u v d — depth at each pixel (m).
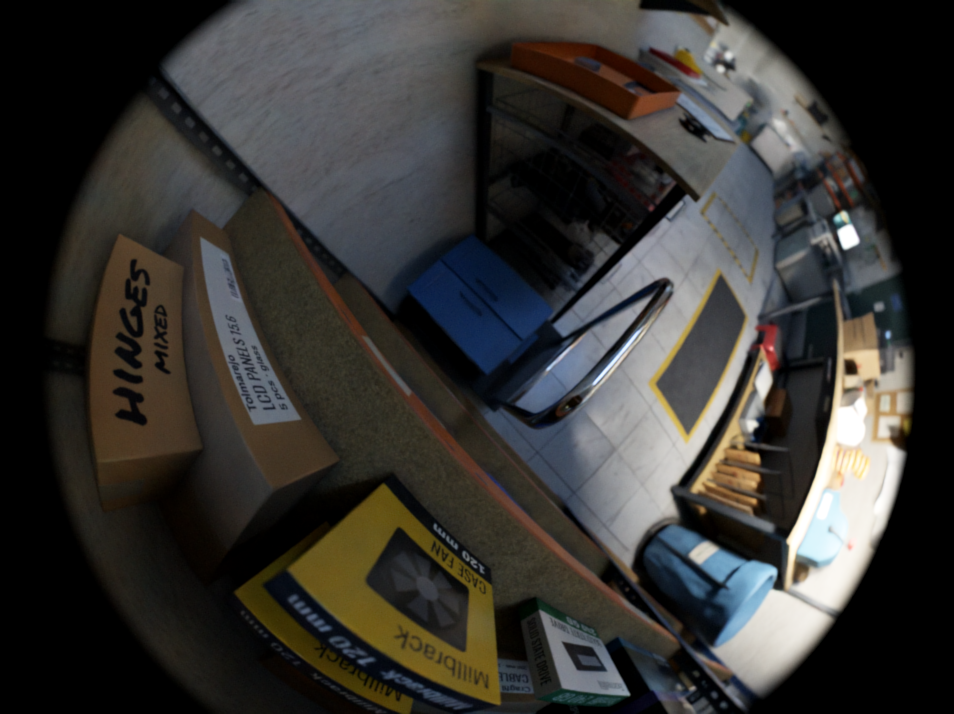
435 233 0.804
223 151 0.136
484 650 0.083
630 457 1.093
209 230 0.173
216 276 0.161
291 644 0.050
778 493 0.621
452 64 0.256
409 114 0.336
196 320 0.118
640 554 1.021
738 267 1.222
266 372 0.175
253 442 0.115
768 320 1.067
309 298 0.211
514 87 0.383
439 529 0.179
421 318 1.000
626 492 1.072
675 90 0.211
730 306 1.176
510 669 0.137
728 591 0.342
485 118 0.422
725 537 0.806
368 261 0.676
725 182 1.353
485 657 0.078
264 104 0.132
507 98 0.414
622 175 0.343
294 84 0.137
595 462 1.094
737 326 1.160
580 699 0.059
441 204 0.688
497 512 0.190
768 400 0.941
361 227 0.544
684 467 1.076
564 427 1.115
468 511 0.190
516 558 0.184
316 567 0.067
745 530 0.571
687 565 0.642
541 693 0.066
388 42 0.153
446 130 0.433
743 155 1.516
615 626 0.167
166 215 0.122
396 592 0.089
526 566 0.183
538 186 0.652
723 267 1.216
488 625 0.108
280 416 0.159
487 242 1.069
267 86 0.108
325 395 0.201
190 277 0.123
